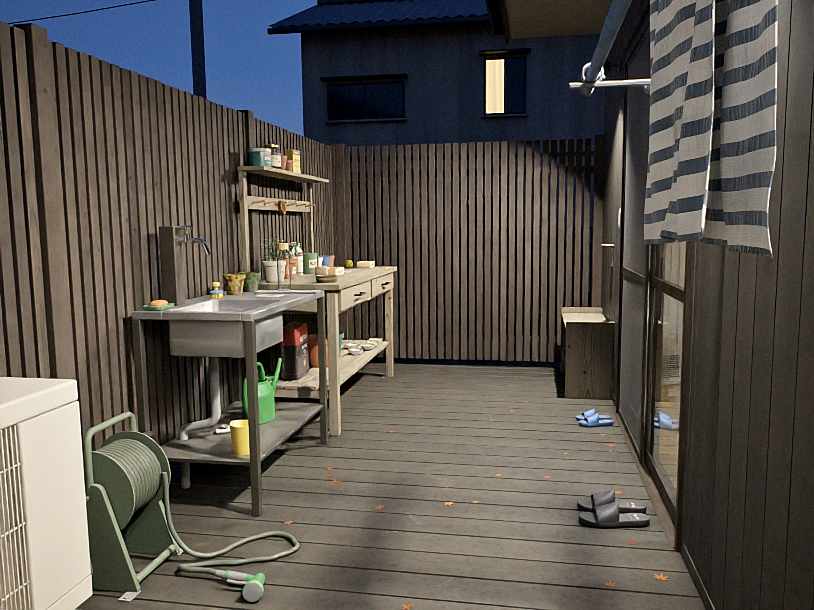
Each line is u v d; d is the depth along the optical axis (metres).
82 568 1.844
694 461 2.128
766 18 0.505
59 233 2.248
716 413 1.880
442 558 2.274
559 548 2.336
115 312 2.609
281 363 3.745
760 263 1.530
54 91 2.251
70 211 2.335
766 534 1.473
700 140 0.532
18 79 2.094
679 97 0.628
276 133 4.197
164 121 2.941
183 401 3.106
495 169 5.145
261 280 3.815
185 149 3.101
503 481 2.948
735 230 0.574
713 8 0.501
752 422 1.574
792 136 1.349
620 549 2.324
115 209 2.585
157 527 2.310
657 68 0.684
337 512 2.649
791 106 1.355
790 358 1.347
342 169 5.340
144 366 2.654
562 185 5.067
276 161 3.773
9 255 2.065
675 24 0.637
